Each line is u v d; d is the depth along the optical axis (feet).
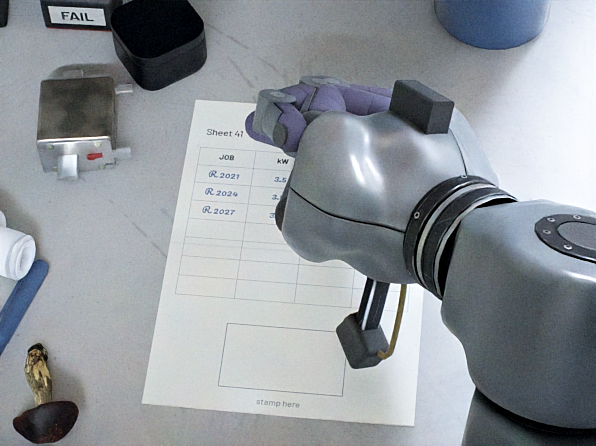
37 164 3.012
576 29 3.162
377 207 2.342
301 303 2.803
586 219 2.191
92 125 2.940
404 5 3.215
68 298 2.832
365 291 2.535
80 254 2.887
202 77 3.123
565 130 3.012
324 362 2.731
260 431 2.661
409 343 2.746
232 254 2.869
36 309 2.820
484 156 2.521
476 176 2.350
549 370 2.076
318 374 2.717
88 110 2.962
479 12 3.040
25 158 3.022
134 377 2.731
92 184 2.979
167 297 2.821
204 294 2.821
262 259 2.861
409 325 2.767
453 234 2.276
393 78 3.103
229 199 2.942
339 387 2.701
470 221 2.203
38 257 2.886
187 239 2.892
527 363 2.091
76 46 3.184
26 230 2.922
